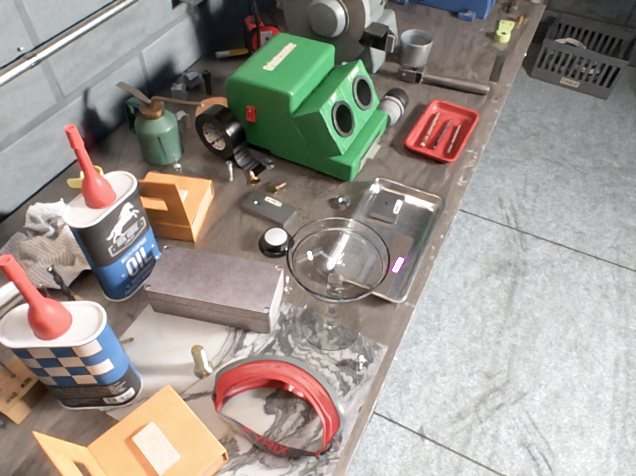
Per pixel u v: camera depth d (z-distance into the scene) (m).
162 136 0.861
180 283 0.675
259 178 0.888
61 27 0.793
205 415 0.621
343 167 0.860
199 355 0.614
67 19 0.798
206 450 0.559
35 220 0.767
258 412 0.625
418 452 1.471
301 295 0.738
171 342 0.682
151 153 0.886
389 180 0.871
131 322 0.702
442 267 1.903
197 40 1.115
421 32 1.133
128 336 0.686
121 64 0.937
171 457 0.545
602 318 1.781
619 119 2.523
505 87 1.095
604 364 1.668
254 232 0.813
